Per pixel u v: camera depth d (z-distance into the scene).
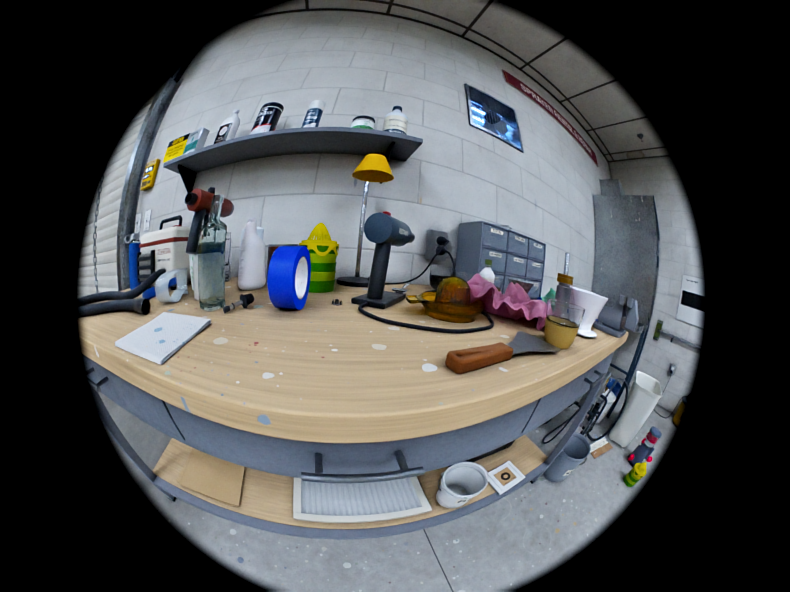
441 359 0.257
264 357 0.206
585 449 0.527
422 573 0.222
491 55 0.609
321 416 0.143
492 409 0.186
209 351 0.180
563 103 0.795
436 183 0.811
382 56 0.549
